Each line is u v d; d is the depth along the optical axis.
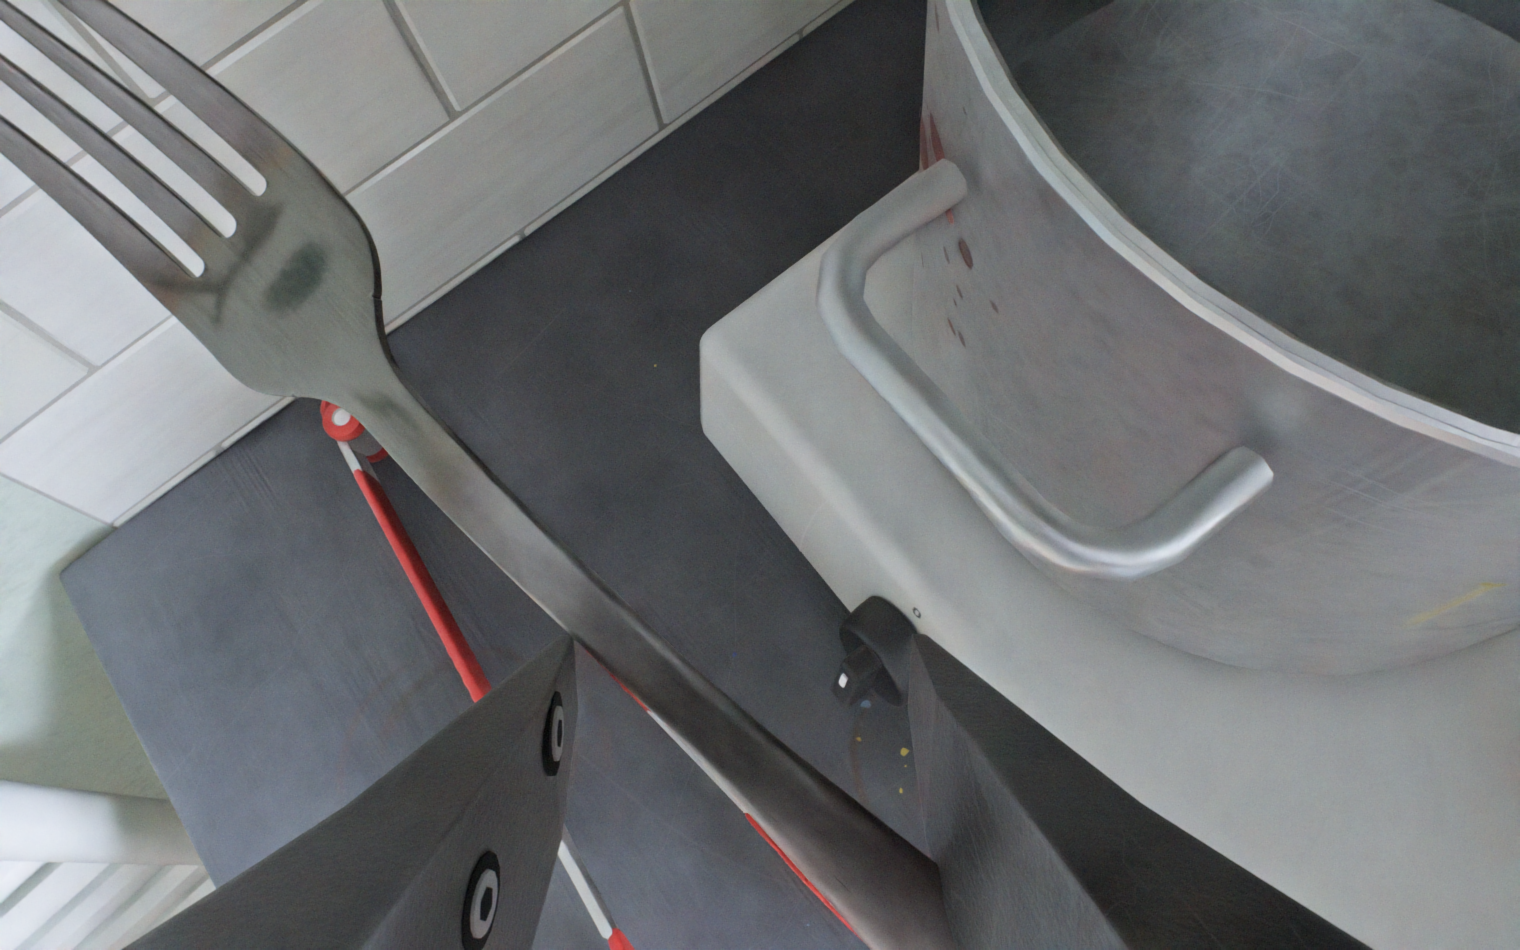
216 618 0.419
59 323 0.347
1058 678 0.304
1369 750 0.288
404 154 0.390
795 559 0.401
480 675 0.383
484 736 0.100
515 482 0.424
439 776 0.093
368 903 0.076
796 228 0.447
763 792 0.112
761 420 0.345
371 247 0.125
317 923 0.074
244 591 0.421
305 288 0.126
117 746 0.585
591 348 0.440
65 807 0.446
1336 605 0.216
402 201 0.405
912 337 0.326
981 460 0.168
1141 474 0.206
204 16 0.301
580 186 0.466
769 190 0.455
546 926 0.368
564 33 0.393
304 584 0.419
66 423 0.381
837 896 0.112
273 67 0.328
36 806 0.429
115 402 0.389
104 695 0.540
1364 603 0.210
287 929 0.073
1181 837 0.083
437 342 0.449
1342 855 0.280
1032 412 0.225
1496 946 0.269
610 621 0.114
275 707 0.404
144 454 0.419
